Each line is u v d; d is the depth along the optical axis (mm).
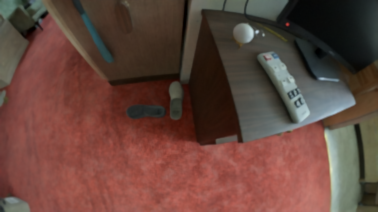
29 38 949
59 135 639
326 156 763
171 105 780
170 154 700
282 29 371
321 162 740
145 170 652
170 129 750
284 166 719
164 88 837
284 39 338
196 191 636
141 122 746
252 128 224
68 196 505
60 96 735
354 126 923
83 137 666
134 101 787
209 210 597
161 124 755
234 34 261
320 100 274
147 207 574
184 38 577
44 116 660
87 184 567
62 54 872
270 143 772
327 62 335
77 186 547
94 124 705
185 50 571
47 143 599
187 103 816
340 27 176
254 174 692
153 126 746
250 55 290
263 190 654
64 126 667
